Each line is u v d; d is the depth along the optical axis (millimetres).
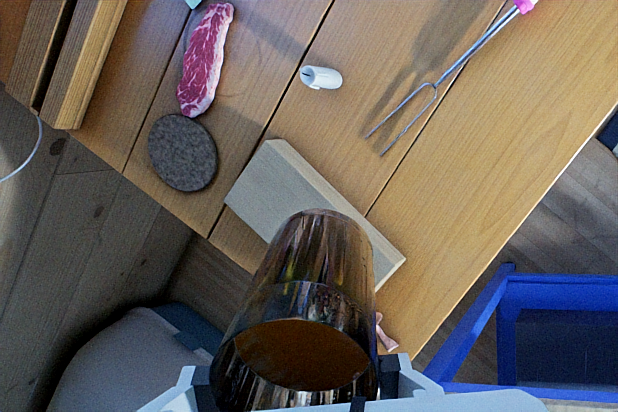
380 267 659
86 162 1061
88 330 1476
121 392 1364
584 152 1319
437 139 633
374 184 666
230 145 683
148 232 1401
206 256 1614
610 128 1283
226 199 667
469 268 679
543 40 578
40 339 1321
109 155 720
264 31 629
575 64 580
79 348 1499
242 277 1615
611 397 720
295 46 628
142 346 1458
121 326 1466
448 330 1546
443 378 801
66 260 1206
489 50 591
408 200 664
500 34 584
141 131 700
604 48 570
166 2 639
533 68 589
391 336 732
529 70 591
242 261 736
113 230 1275
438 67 607
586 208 1362
